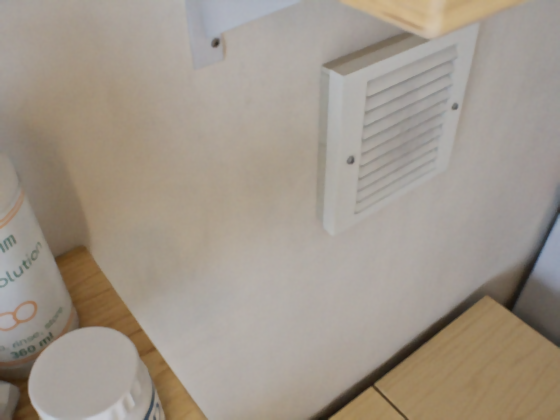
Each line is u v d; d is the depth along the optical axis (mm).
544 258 1096
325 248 608
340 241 620
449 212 766
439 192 712
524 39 638
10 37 287
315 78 453
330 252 620
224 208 469
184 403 298
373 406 851
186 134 400
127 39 331
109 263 420
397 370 897
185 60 365
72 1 298
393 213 664
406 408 846
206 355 575
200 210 452
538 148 852
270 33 398
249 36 387
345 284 685
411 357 914
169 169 408
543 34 661
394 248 717
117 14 318
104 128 354
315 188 536
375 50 465
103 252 411
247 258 528
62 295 307
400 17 106
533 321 1170
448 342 934
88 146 354
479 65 605
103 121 351
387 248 704
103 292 358
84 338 246
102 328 250
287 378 727
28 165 334
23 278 269
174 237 450
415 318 911
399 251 732
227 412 674
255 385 681
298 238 564
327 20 426
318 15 417
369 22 456
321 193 534
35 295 280
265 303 592
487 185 801
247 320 588
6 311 271
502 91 673
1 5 276
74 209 373
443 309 978
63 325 309
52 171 347
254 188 479
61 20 300
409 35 487
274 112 444
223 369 612
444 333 948
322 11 417
